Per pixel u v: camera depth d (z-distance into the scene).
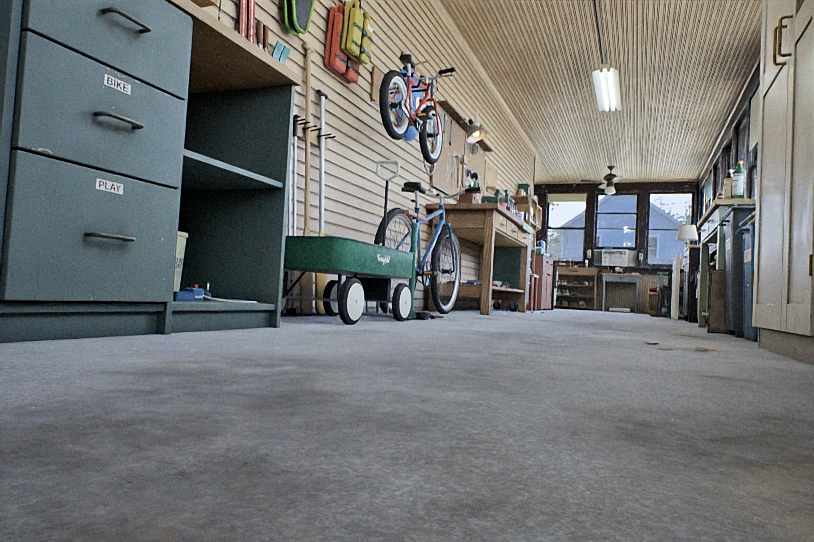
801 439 0.653
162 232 1.424
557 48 5.668
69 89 1.180
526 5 4.878
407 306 2.857
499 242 5.842
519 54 5.859
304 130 3.018
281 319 2.435
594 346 1.897
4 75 1.079
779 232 1.968
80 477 0.400
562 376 1.087
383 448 0.517
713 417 0.753
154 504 0.359
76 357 0.978
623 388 0.975
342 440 0.537
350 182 3.569
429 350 1.447
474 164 6.088
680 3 4.705
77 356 0.991
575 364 1.311
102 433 0.513
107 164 1.270
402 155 4.326
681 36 5.274
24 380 0.745
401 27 4.219
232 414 0.618
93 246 1.245
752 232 2.818
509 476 0.456
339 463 0.464
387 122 3.357
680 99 6.862
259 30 2.640
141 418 0.578
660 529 0.365
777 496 0.444
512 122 7.867
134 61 1.327
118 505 0.354
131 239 1.290
